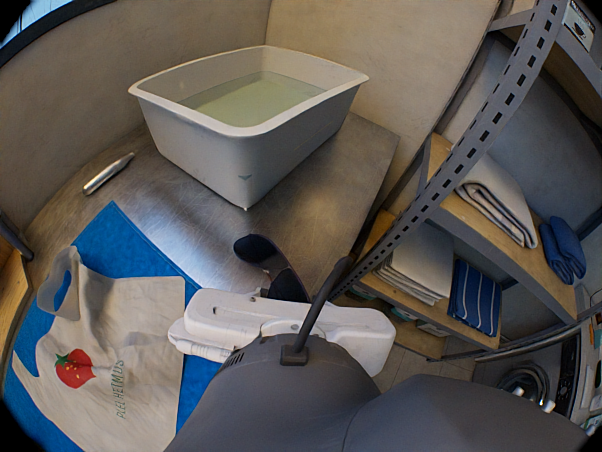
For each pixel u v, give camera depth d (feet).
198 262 0.912
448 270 2.302
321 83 1.610
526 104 1.180
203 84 1.277
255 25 1.745
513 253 1.179
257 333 0.497
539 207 1.701
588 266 1.382
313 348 0.323
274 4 1.634
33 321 0.389
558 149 1.169
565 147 1.087
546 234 1.359
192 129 0.793
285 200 1.214
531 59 0.396
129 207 0.972
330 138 1.666
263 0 1.518
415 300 2.340
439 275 2.242
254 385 0.223
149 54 1.041
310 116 1.028
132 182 1.067
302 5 1.563
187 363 0.647
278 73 1.708
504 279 2.696
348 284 2.524
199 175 1.092
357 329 0.532
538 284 1.088
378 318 0.662
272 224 1.109
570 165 1.133
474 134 0.833
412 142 2.234
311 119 1.067
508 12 0.650
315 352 0.309
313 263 1.031
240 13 1.457
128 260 0.807
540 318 2.615
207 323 0.484
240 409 0.172
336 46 1.824
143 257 0.838
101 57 0.692
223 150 0.787
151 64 1.124
